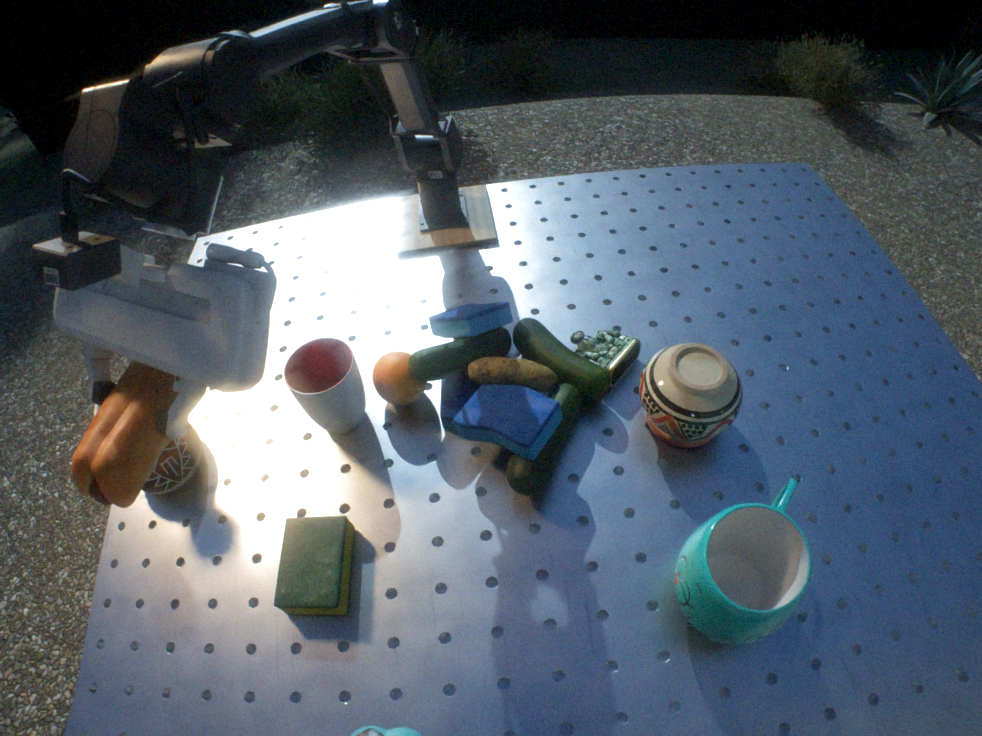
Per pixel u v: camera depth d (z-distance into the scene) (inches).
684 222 33.96
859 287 29.19
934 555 18.89
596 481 23.53
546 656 19.20
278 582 20.63
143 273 12.86
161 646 20.16
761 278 30.25
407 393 25.53
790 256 31.28
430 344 29.35
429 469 24.72
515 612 20.39
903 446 22.40
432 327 28.43
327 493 24.40
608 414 25.58
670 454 23.93
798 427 23.93
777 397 25.11
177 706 18.50
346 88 103.14
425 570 21.80
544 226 34.73
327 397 23.18
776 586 18.11
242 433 26.90
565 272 31.85
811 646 17.77
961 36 162.96
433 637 20.05
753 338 27.53
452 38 160.44
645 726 17.07
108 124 10.31
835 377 25.41
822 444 23.20
